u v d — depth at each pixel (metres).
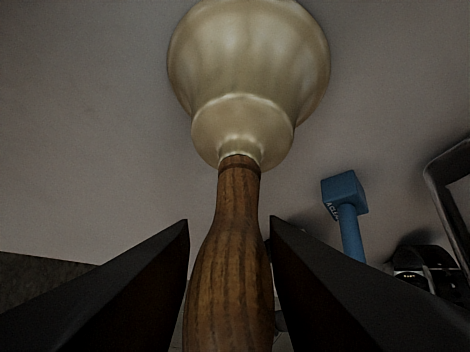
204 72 0.168
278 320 0.252
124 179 0.264
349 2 0.174
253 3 0.169
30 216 0.299
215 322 0.097
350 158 0.238
